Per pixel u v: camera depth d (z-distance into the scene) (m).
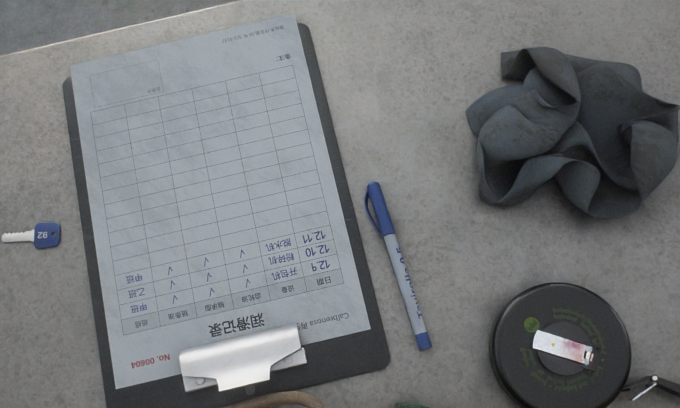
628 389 0.559
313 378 0.589
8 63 0.684
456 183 0.629
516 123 0.603
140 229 0.629
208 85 0.662
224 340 0.598
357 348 0.593
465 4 0.674
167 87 0.664
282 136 0.645
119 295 0.615
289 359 0.587
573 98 0.622
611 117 0.629
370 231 0.622
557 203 0.619
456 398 0.581
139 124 0.656
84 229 0.633
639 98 0.624
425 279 0.608
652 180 0.584
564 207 0.618
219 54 0.670
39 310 0.619
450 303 0.602
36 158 0.657
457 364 0.588
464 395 0.582
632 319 0.590
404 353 0.593
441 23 0.670
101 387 0.599
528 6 0.670
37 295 0.623
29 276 0.628
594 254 0.606
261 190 0.633
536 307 0.572
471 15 0.670
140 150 0.649
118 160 0.648
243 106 0.655
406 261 0.613
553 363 0.555
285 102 0.653
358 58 0.665
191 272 0.617
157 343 0.603
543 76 0.627
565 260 0.606
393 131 0.644
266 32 0.673
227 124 0.651
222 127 0.650
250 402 0.579
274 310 0.604
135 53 0.675
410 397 0.584
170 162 0.644
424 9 0.675
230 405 0.582
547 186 0.623
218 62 0.668
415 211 0.624
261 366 0.581
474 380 0.584
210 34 0.676
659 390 0.574
